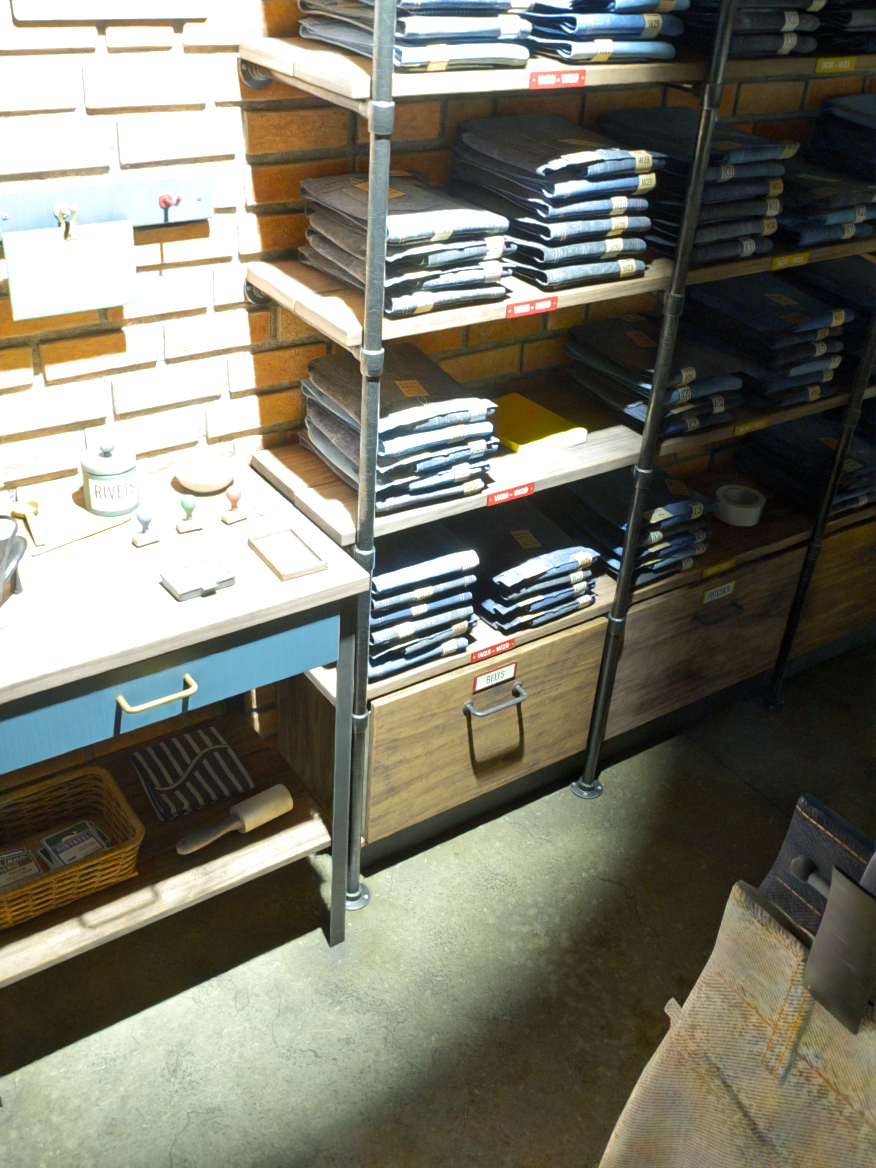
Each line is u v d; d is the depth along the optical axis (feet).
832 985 1.118
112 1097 6.306
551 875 7.885
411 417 6.081
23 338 5.794
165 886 6.389
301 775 7.935
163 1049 6.573
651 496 7.979
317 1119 6.278
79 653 5.089
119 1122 6.188
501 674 7.388
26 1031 6.611
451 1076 6.550
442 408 6.200
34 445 6.067
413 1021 6.838
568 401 7.778
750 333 7.723
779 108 8.019
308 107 6.071
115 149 5.607
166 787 6.991
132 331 6.074
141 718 5.421
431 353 7.340
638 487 7.231
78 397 6.077
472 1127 6.299
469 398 6.393
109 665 5.139
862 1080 1.133
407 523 6.350
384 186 5.132
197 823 6.807
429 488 6.368
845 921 1.080
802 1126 1.223
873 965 1.067
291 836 6.769
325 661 5.940
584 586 7.538
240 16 5.608
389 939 7.335
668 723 9.212
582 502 8.130
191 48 5.583
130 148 5.616
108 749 7.338
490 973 7.166
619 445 7.251
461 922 7.489
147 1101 6.300
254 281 6.198
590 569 7.546
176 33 5.510
